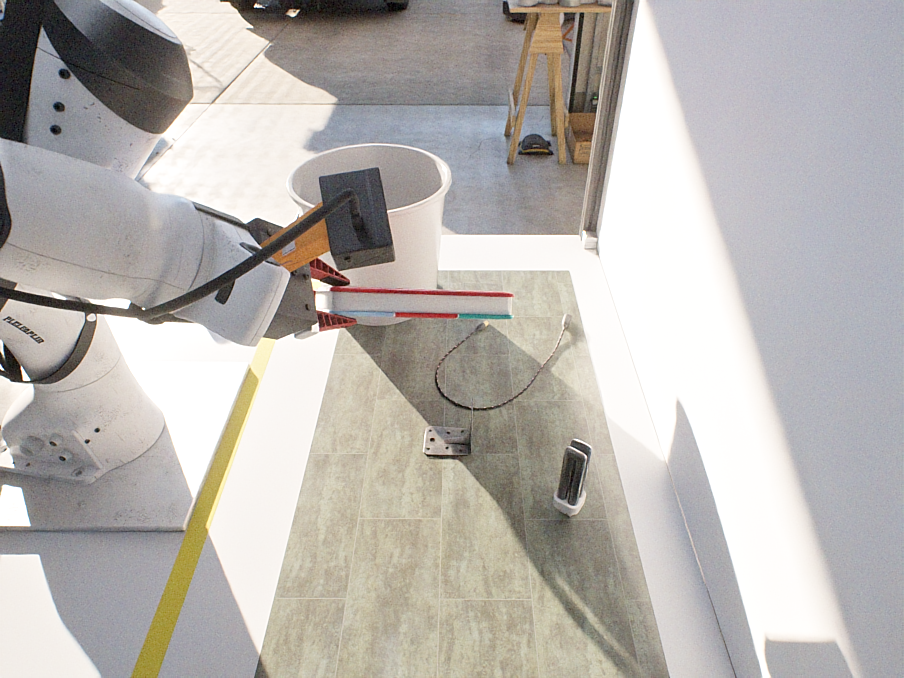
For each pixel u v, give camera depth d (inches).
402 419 37.11
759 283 23.88
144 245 15.61
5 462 33.75
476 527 31.35
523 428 36.53
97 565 29.83
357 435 36.14
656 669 26.02
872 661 17.30
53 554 30.29
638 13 40.19
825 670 19.52
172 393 38.35
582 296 46.94
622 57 43.52
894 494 16.44
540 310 45.51
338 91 169.54
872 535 17.31
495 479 33.66
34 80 15.31
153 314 16.61
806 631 20.59
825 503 19.54
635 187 40.79
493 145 140.15
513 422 36.90
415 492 33.02
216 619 27.77
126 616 27.89
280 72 183.06
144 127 16.65
